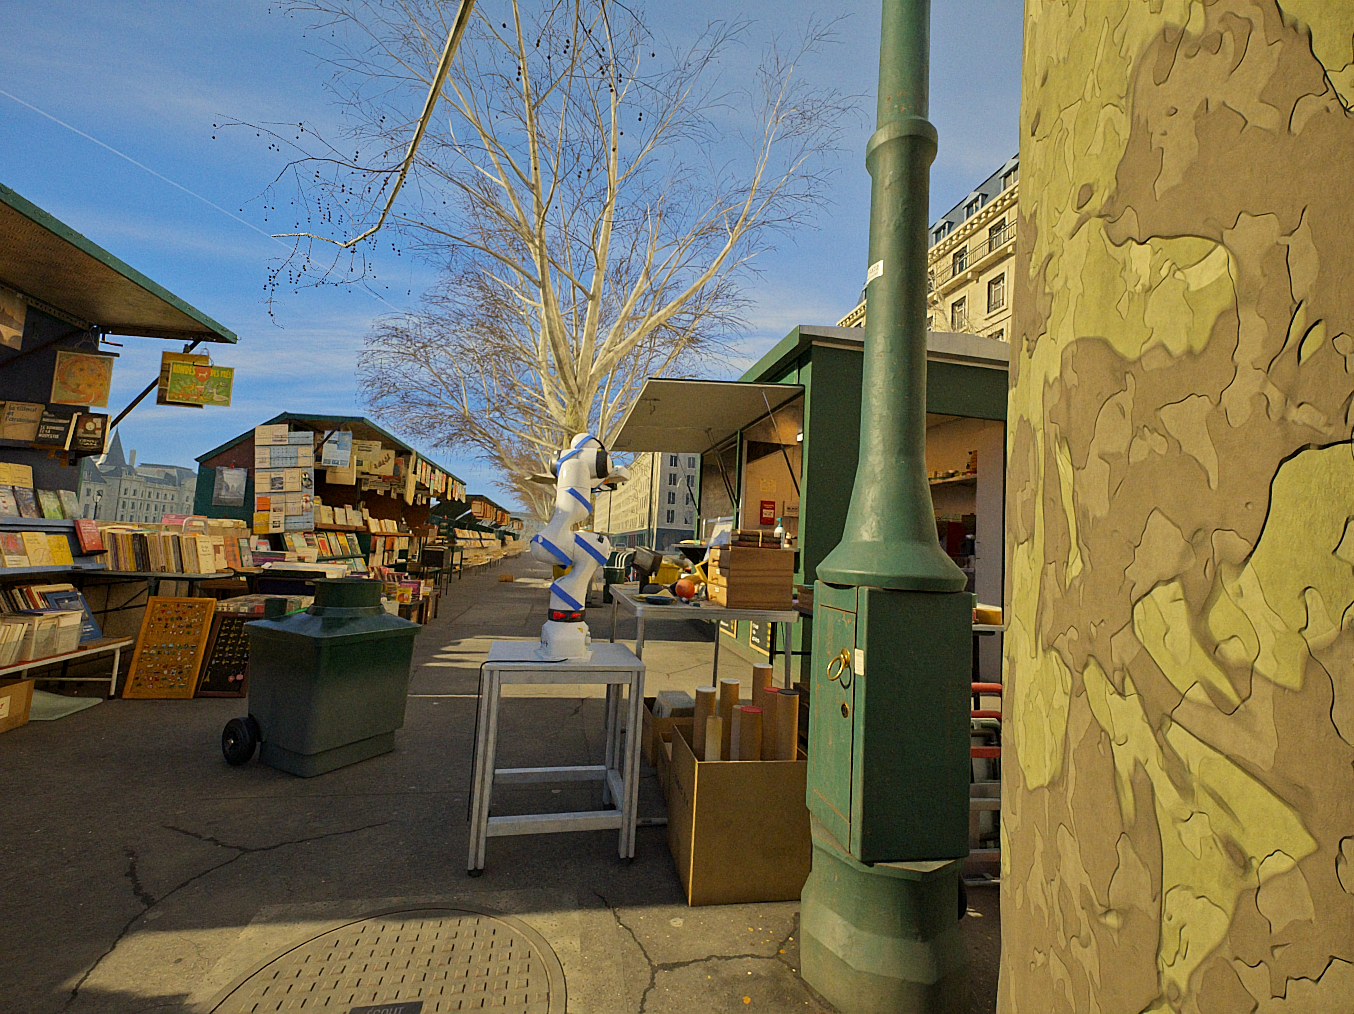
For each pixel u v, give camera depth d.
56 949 1.235
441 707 3.090
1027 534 0.598
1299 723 0.375
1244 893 0.394
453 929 1.355
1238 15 0.436
